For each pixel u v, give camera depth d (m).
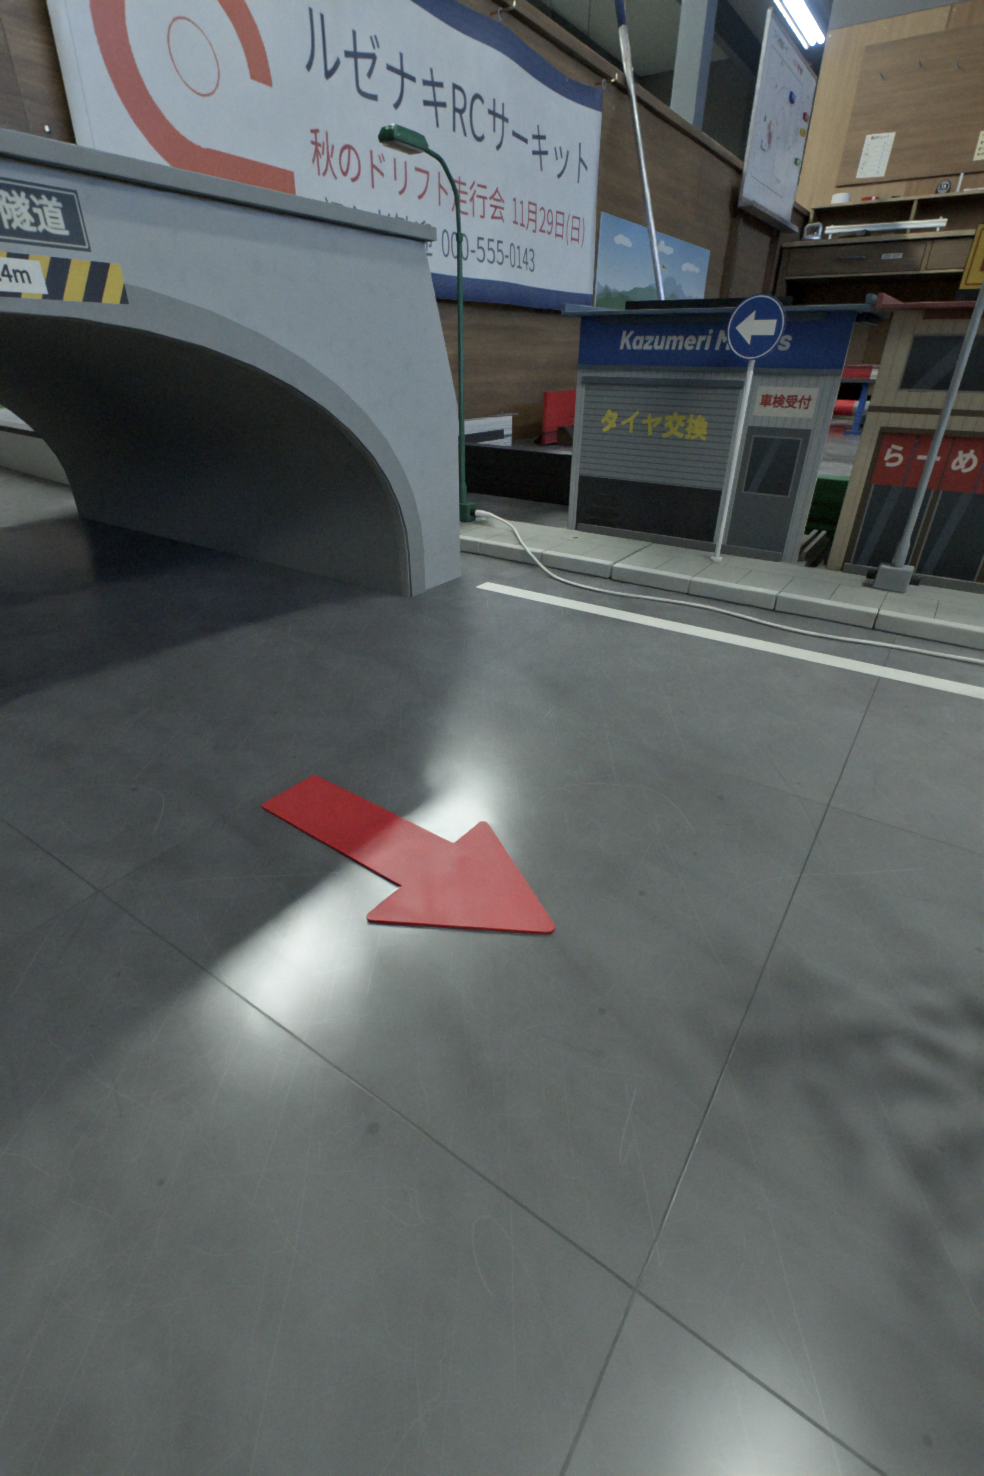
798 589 0.748
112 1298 0.198
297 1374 0.184
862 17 3.585
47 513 1.141
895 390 0.735
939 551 0.773
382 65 1.340
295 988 0.296
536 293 1.969
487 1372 0.185
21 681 0.565
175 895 0.345
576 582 0.823
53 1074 0.260
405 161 1.452
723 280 3.196
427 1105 0.250
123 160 0.408
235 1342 0.190
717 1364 0.187
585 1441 0.173
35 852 0.374
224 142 1.126
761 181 3.111
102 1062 0.264
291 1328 0.193
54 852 0.374
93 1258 0.207
